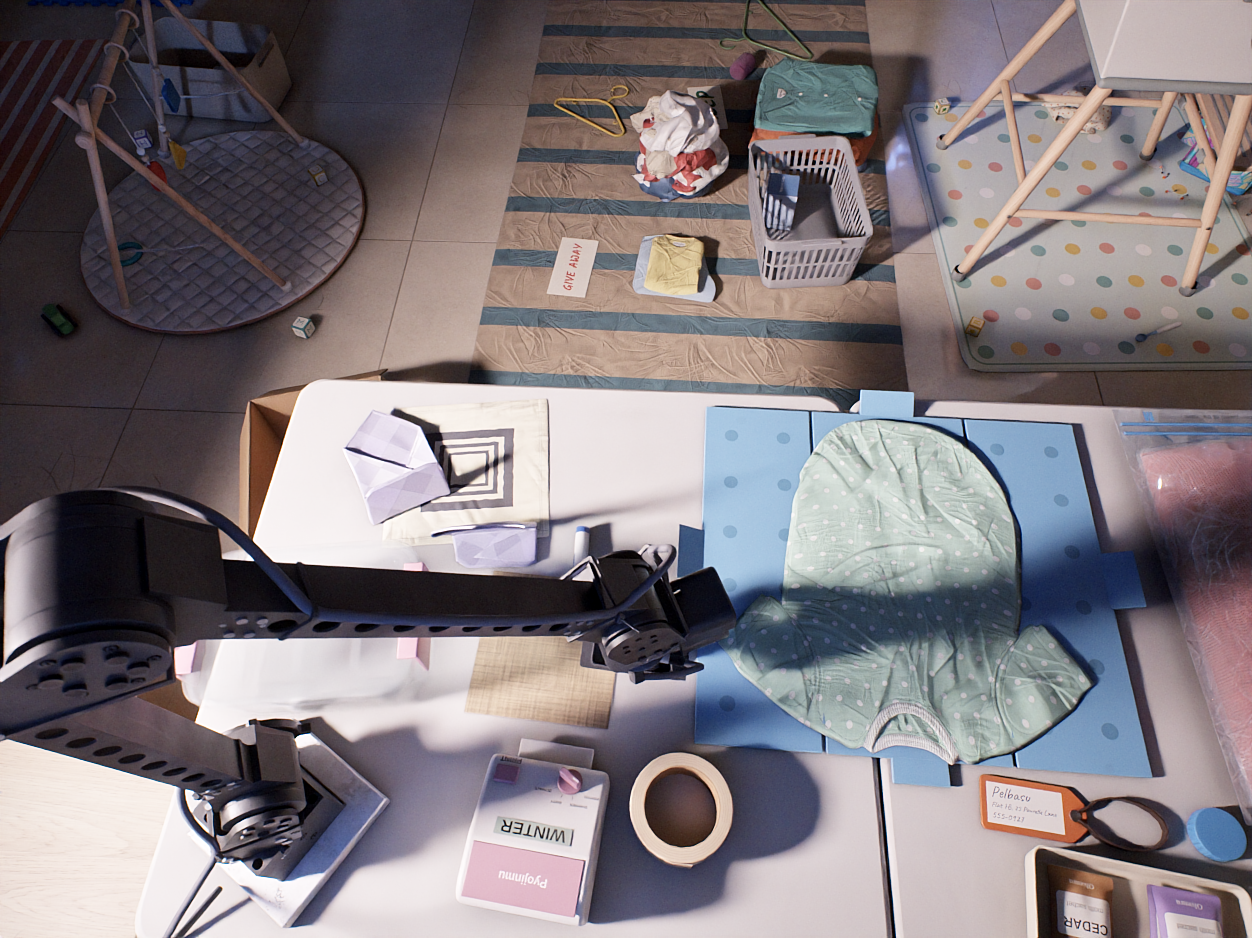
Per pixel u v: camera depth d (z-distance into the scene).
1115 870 0.810
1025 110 2.518
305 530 1.032
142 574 0.389
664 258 2.195
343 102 2.634
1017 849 0.829
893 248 2.251
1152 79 1.745
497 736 0.899
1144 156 2.385
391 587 0.509
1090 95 1.791
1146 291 2.148
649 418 1.102
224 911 0.821
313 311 2.195
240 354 2.129
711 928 0.802
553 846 0.776
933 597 0.954
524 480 1.058
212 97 2.522
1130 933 0.787
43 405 2.066
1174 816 0.841
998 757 0.867
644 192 2.382
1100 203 2.312
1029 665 0.910
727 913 0.808
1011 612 0.944
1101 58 1.751
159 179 1.866
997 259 2.218
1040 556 0.980
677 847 0.795
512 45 2.759
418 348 2.123
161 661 0.394
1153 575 0.971
